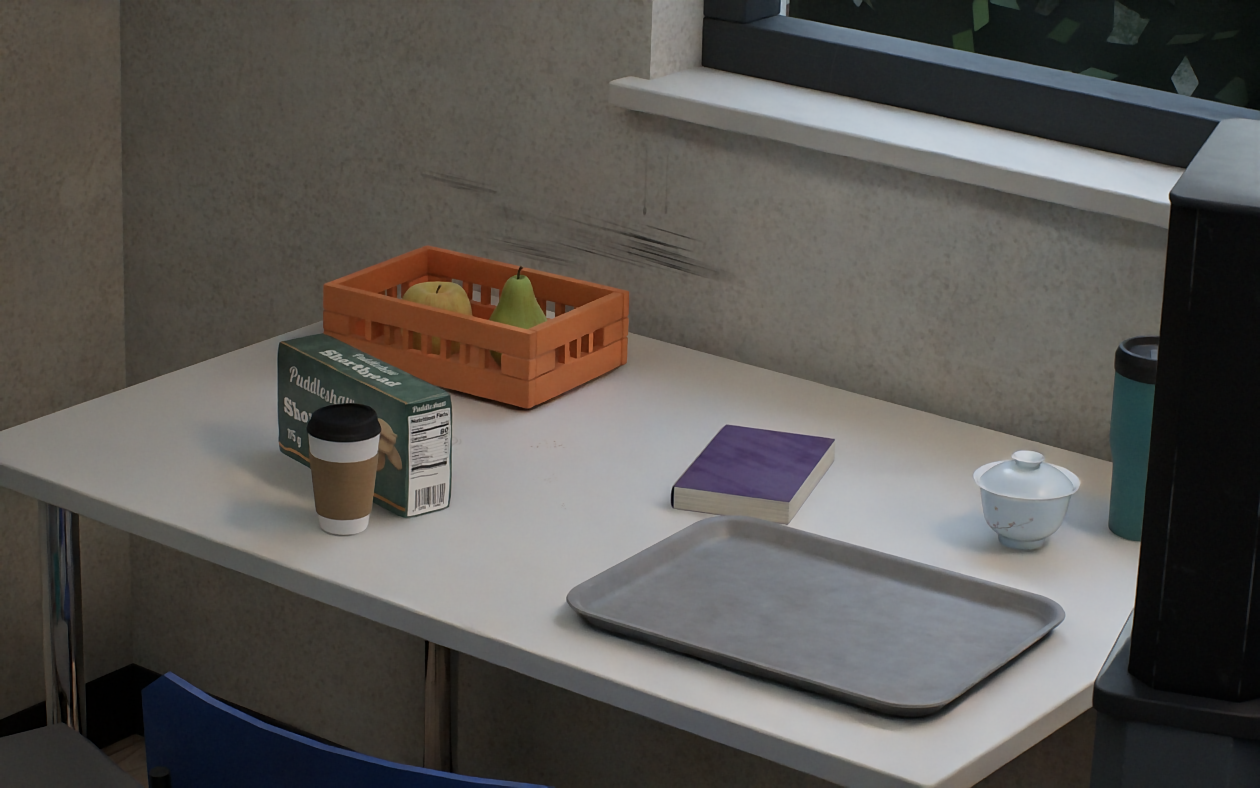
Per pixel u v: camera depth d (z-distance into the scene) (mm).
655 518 2863
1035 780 3212
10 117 3660
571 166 3393
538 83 3393
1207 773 1907
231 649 3920
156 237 3822
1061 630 2646
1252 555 1871
